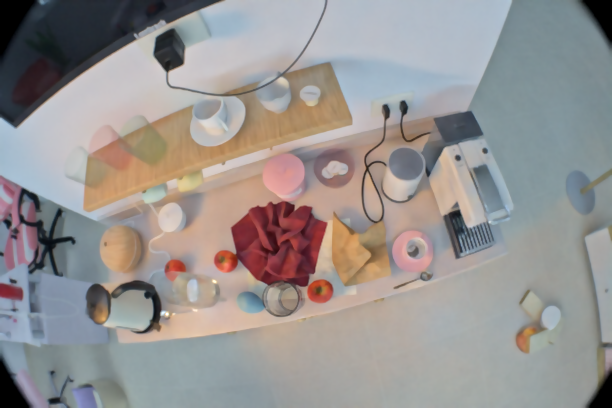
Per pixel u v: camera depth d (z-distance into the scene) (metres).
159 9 0.308
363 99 0.727
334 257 0.821
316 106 0.546
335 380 1.507
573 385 1.172
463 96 0.784
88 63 0.336
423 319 1.540
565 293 1.400
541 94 1.825
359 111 0.774
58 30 0.253
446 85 0.722
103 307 0.657
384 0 0.442
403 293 1.601
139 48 0.413
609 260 1.150
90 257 1.960
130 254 0.858
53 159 0.572
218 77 0.546
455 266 0.782
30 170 0.562
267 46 0.504
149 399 1.579
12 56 0.234
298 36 0.498
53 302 1.314
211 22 0.418
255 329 1.655
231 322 0.825
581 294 1.365
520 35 2.029
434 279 0.781
